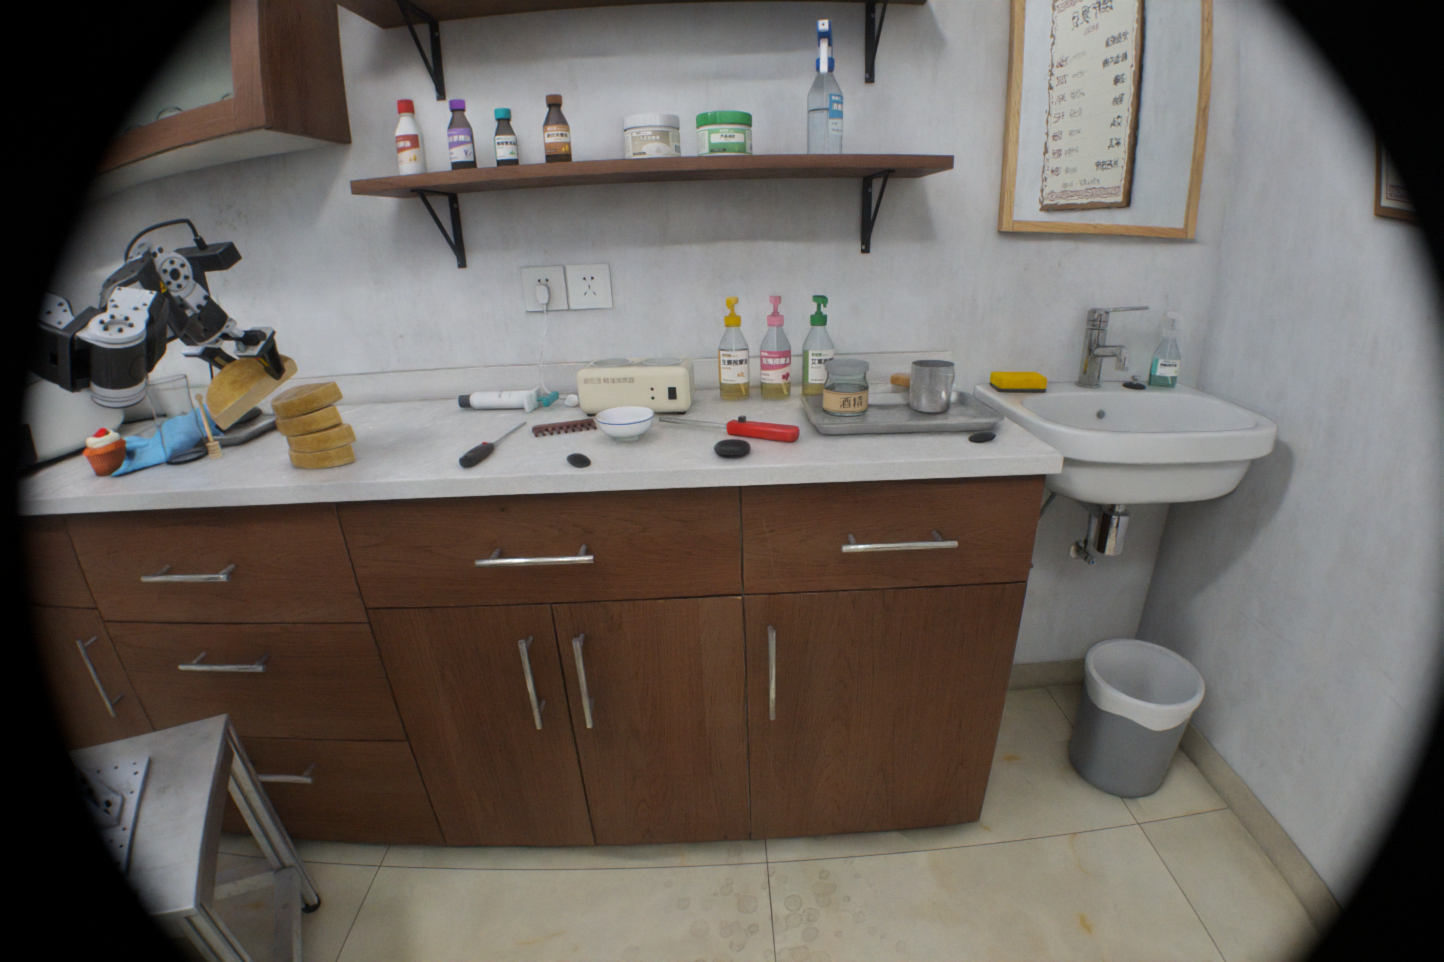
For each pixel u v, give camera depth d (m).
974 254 1.249
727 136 1.018
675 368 1.095
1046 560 1.532
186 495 0.846
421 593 0.946
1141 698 1.431
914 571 0.969
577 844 1.171
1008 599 0.997
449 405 1.239
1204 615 1.370
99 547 0.892
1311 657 1.064
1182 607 1.447
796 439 0.962
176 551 0.901
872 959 1.031
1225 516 1.299
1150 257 1.261
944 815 1.184
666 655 1.009
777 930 1.089
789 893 1.159
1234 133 1.163
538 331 1.270
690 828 1.164
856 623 1.001
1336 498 1.008
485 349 1.279
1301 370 1.073
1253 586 1.219
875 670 1.039
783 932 1.085
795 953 1.048
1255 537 1.212
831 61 1.008
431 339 1.265
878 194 1.199
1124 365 1.177
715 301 1.264
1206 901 1.061
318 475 0.880
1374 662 0.918
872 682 1.048
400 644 0.980
